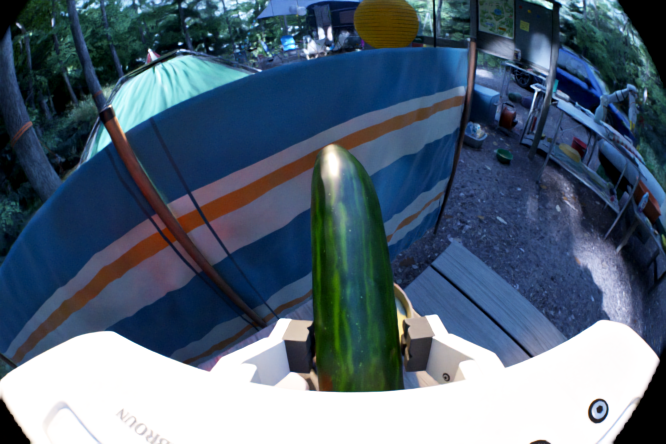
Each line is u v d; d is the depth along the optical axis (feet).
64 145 10.084
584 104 6.545
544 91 4.120
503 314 1.484
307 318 0.878
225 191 1.252
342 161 0.399
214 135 1.048
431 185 2.851
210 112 0.969
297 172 1.501
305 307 0.914
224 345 2.147
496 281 1.716
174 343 1.709
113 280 1.057
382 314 0.269
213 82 2.896
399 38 2.212
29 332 0.512
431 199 3.163
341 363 0.231
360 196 0.355
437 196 3.268
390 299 0.293
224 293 1.744
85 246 0.847
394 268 3.647
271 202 1.518
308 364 0.253
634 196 1.676
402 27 2.052
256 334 0.847
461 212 4.242
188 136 0.975
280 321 0.293
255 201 1.405
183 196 1.132
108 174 0.783
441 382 0.204
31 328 0.538
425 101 1.843
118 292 1.104
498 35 3.982
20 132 1.998
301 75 1.115
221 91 0.935
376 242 0.323
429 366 0.226
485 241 3.678
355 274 0.283
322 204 0.353
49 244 0.633
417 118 1.932
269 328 0.861
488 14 3.721
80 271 0.844
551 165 4.992
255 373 0.188
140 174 0.855
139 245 1.098
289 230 1.788
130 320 1.255
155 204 0.976
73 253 0.786
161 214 1.024
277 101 1.128
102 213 0.851
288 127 1.249
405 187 2.473
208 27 31.950
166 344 1.627
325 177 0.378
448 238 3.876
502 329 1.420
